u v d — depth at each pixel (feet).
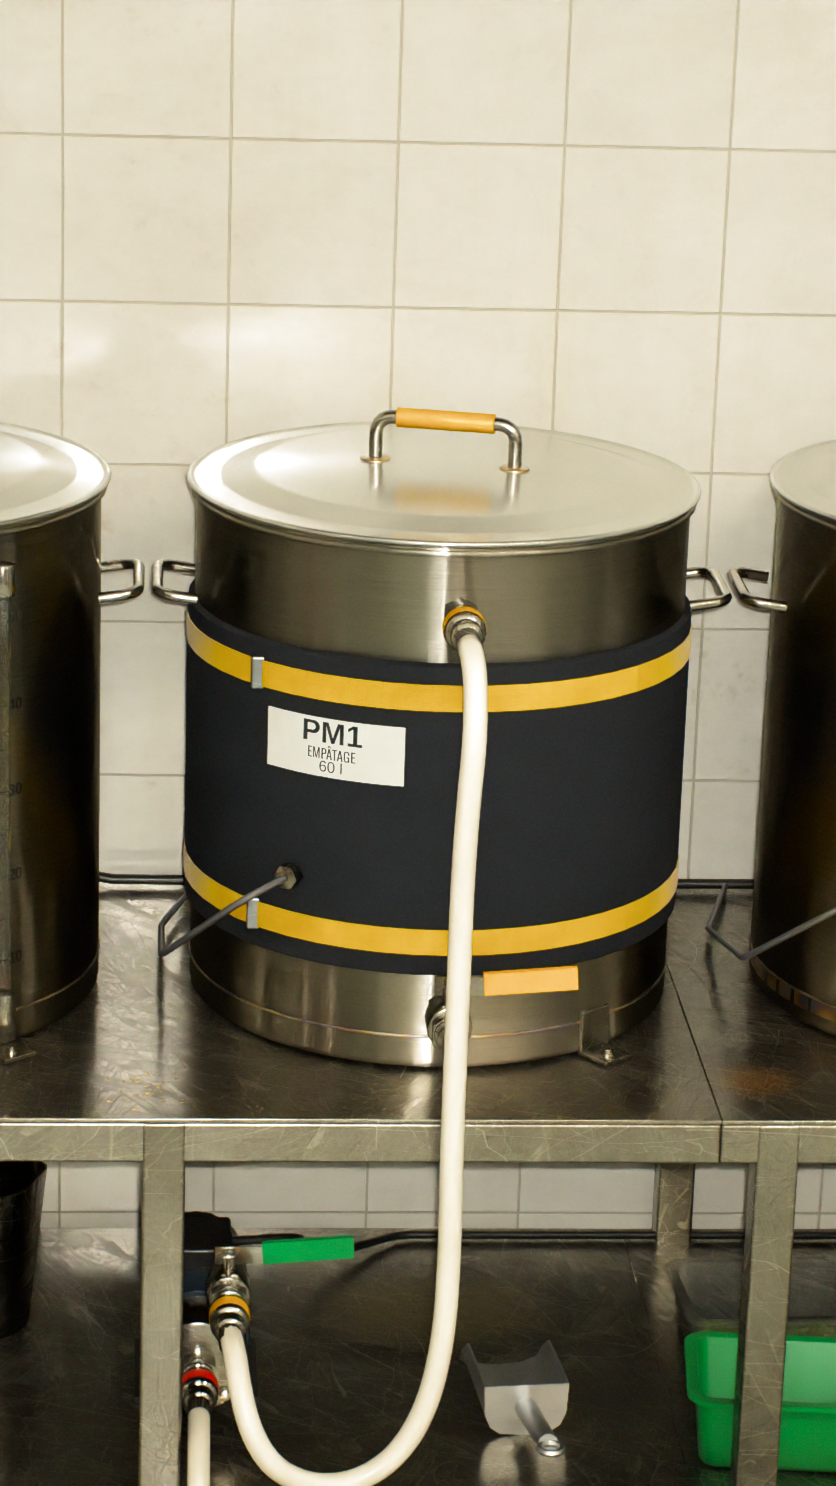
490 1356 11.222
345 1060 10.331
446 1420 10.830
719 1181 12.163
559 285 11.228
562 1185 12.131
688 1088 10.220
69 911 10.460
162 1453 10.211
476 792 9.528
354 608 9.918
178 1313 10.086
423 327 11.240
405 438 10.775
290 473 10.343
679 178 11.153
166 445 11.299
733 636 11.600
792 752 10.551
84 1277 11.644
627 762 10.222
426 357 11.269
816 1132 10.049
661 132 11.108
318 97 11.011
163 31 10.923
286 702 10.071
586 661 10.019
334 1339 11.295
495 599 9.882
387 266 11.177
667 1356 11.259
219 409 11.276
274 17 10.932
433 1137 9.981
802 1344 10.877
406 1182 12.092
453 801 10.019
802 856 10.564
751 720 11.688
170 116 11.000
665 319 11.281
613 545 9.972
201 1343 10.570
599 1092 10.174
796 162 11.162
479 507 10.045
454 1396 10.972
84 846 10.499
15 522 9.881
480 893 10.109
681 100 11.083
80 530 10.184
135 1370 11.022
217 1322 10.165
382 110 11.035
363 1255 11.856
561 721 10.033
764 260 11.246
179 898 11.397
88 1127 9.907
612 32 11.009
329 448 10.630
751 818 11.787
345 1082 10.183
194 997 10.743
